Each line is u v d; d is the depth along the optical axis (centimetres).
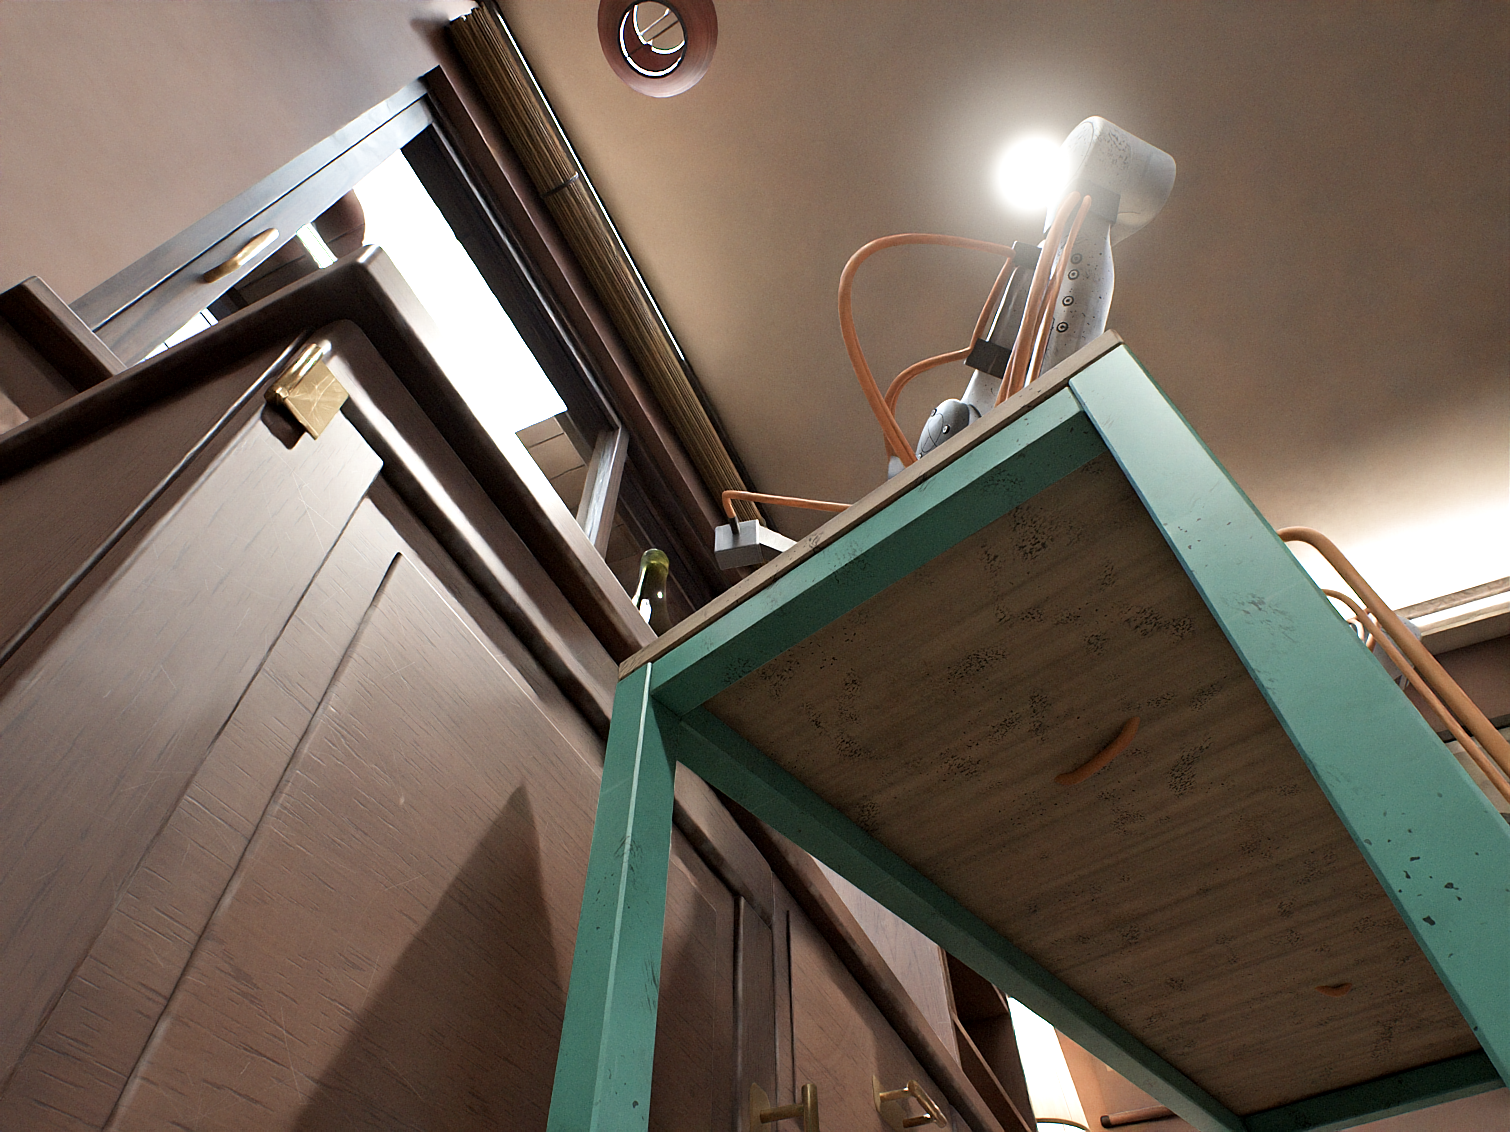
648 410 218.2
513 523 50.3
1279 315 253.2
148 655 26.7
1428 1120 220.8
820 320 252.5
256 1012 26.5
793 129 221.7
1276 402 270.3
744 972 59.2
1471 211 235.9
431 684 39.3
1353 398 269.7
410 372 44.5
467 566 44.9
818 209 233.7
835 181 229.4
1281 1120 86.7
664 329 248.5
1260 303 250.9
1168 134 223.4
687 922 54.8
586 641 53.1
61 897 22.3
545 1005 39.3
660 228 236.3
